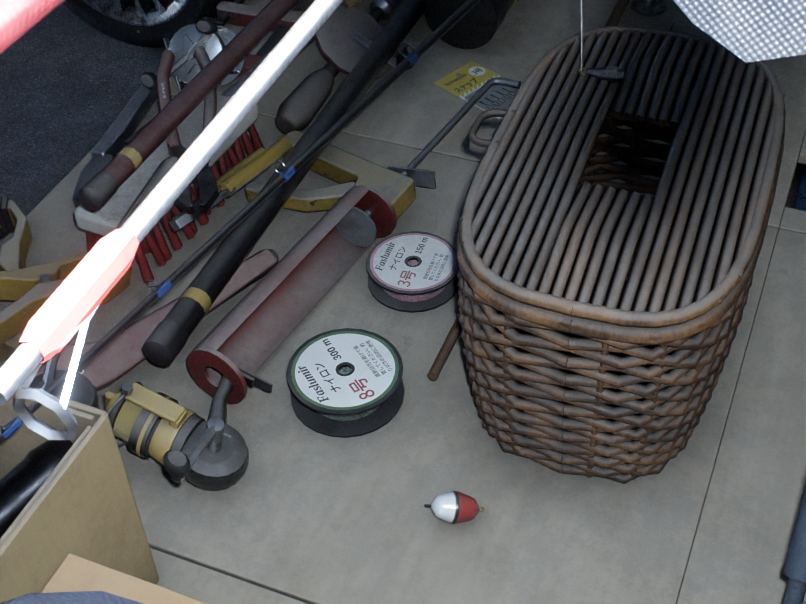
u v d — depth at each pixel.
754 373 0.923
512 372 0.772
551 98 0.872
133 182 1.025
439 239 1.018
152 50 3.431
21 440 0.732
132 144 0.979
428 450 0.877
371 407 0.873
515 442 0.850
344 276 1.020
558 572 0.797
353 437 0.889
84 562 0.531
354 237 1.033
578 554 0.807
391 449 0.879
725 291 0.719
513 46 1.282
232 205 1.096
